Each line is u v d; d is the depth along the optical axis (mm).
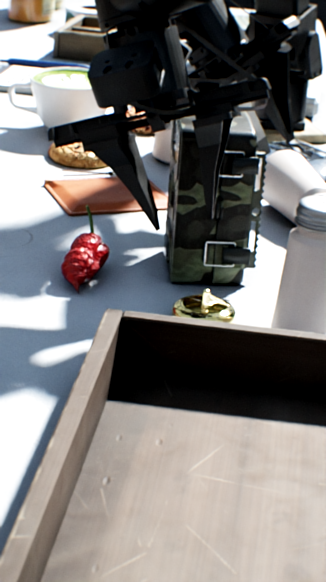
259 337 833
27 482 735
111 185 1226
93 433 773
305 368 837
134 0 888
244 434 791
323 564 664
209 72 1112
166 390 840
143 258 1074
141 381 849
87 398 734
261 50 1085
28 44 1821
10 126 1418
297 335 832
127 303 984
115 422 795
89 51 1732
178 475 741
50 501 638
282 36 1074
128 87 845
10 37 1859
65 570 645
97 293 999
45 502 629
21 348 899
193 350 844
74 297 988
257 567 658
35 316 951
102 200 1183
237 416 813
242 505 714
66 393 841
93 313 963
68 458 683
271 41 1084
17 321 940
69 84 1384
